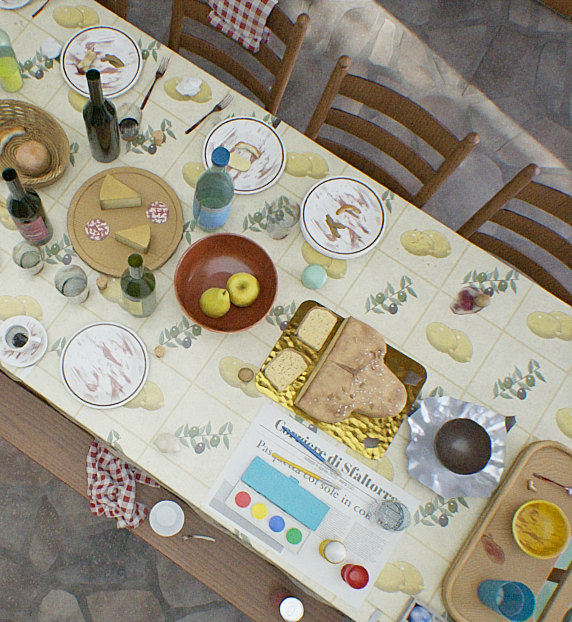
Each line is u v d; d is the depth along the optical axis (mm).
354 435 1485
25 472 2217
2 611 2139
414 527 1453
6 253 1559
